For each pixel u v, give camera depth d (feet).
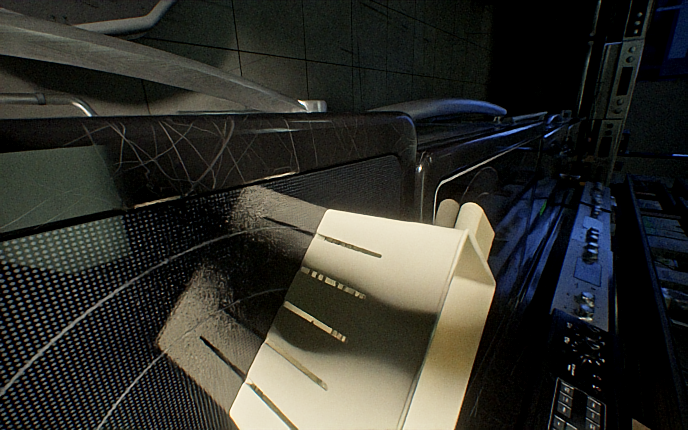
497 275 2.183
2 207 0.260
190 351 0.426
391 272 0.453
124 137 0.319
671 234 7.562
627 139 11.781
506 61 10.596
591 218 5.893
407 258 0.449
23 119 0.275
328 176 0.584
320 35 4.356
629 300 7.223
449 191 1.116
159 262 0.373
